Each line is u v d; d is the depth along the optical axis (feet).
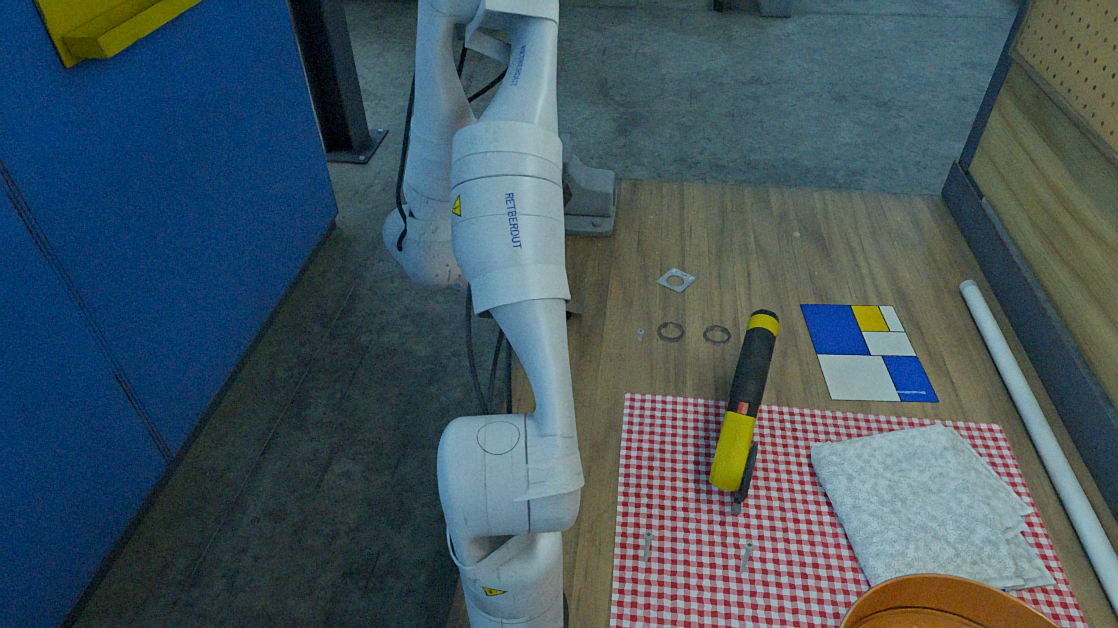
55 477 5.118
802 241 4.230
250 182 7.352
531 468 1.685
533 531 1.753
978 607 2.387
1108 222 2.986
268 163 7.676
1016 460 2.998
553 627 2.180
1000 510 2.743
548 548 1.971
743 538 2.728
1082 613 2.497
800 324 3.667
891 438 2.936
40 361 4.912
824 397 3.281
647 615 2.504
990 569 2.558
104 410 5.544
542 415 1.738
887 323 3.662
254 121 7.344
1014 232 3.723
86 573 5.489
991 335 3.481
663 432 3.131
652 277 3.983
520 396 3.308
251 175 7.362
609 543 2.723
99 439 5.515
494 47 2.105
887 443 2.918
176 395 6.410
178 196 6.232
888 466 2.848
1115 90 2.869
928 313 3.720
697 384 3.353
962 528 2.635
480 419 1.791
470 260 1.796
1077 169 3.226
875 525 2.647
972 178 4.353
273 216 7.861
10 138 4.556
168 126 6.037
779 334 3.611
